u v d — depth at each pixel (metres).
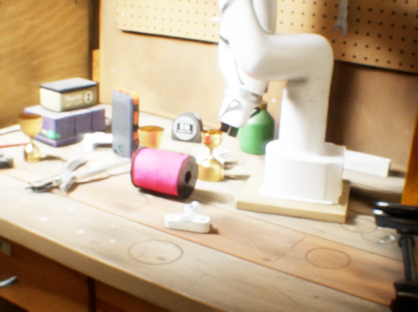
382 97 1.336
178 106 1.649
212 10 1.497
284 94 1.121
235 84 1.294
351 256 0.968
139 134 1.236
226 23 1.087
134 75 1.710
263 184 1.183
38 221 1.037
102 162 1.329
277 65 1.046
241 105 1.296
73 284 1.005
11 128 1.536
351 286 0.879
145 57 1.673
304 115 1.101
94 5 1.771
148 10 1.603
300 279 0.896
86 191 1.172
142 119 1.662
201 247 0.980
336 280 0.895
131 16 1.639
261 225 1.066
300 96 1.093
